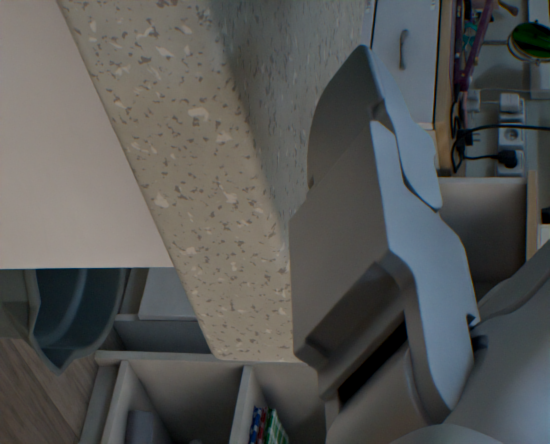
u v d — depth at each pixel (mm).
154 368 2112
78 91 274
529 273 165
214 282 294
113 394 2086
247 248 277
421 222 166
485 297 266
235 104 235
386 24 2190
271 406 2111
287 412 2113
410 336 148
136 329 2220
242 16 236
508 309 155
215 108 236
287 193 277
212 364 2037
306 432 2162
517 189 2017
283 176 273
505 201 2058
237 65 233
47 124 289
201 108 237
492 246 2186
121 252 331
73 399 2063
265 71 255
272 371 1997
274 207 266
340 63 341
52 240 336
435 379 140
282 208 273
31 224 332
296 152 286
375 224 160
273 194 264
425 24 2148
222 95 232
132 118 247
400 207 164
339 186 177
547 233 2076
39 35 260
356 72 202
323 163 197
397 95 197
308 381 1991
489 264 2239
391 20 2191
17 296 1347
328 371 167
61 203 318
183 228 278
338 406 163
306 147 297
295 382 2007
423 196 172
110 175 300
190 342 2204
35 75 273
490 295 262
